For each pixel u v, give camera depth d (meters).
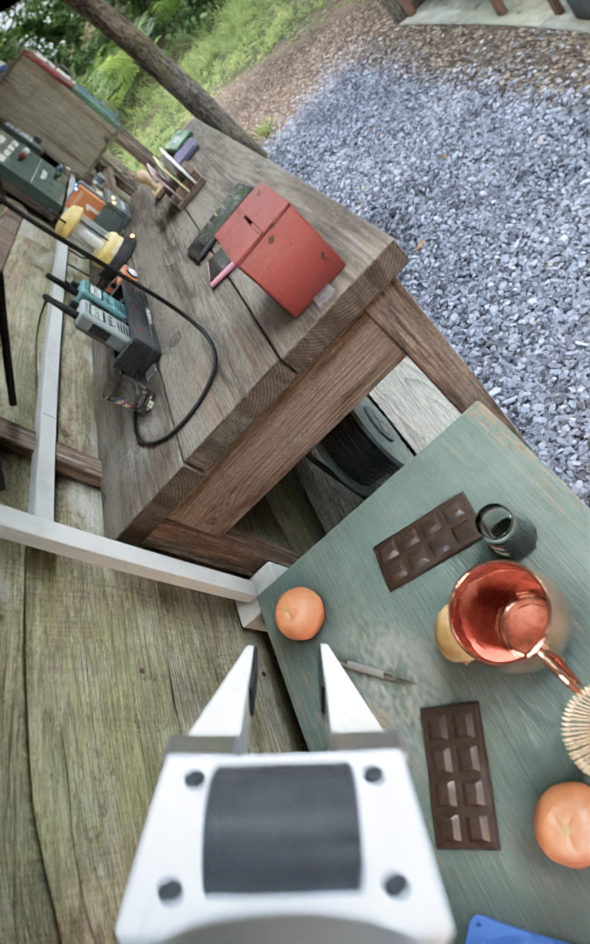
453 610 0.419
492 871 0.385
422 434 1.119
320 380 0.601
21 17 13.231
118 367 0.725
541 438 1.156
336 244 0.539
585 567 0.436
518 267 1.398
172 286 0.825
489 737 0.434
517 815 0.392
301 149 2.693
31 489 0.592
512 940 0.333
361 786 0.130
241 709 0.179
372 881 0.101
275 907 0.095
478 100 1.804
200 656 0.652
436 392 1.138
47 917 0.302
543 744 0.403
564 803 0.335
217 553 0.743
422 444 1.109
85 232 1.051
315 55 3.251
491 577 0.446
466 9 2.164
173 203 0.955
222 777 0.114
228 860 0.099
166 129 5.584
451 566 0.524
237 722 0.171
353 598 0.591
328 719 0.184
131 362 0.728
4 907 0.286
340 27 3.201
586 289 1.217
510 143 1.608
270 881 0.098
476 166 1.666
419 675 0.501
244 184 0.774
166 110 6.229
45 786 0.392
